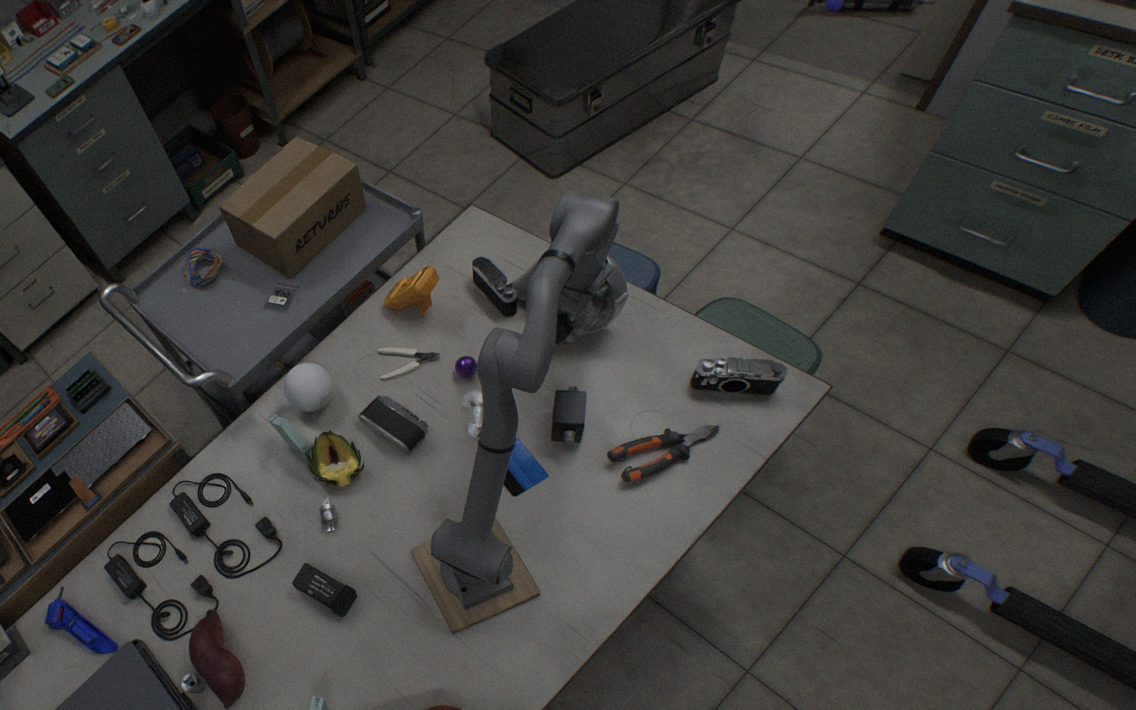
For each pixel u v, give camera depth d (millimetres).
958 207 1695
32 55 2431
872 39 2339
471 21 3035
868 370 1804
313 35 3107
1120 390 1593
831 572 1606
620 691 1621
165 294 1597
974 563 1407
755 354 1158
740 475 1071
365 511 1231
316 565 1208
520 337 779
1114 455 1534
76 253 3043
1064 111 1387
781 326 1475
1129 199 1400
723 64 2481
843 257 1980
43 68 2356
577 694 1645
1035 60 1366
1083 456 1554
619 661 1653
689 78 2373
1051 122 1418
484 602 1079
